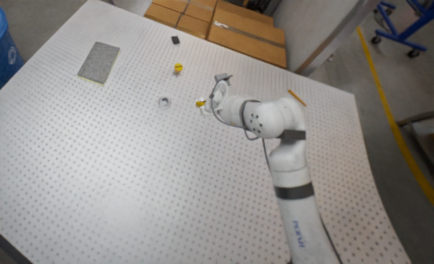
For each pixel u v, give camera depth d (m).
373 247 0.609
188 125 0.979
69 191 0.749
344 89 1.891
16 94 1.037
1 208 0.672
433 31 2.607
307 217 0.270
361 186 0.736
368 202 0.695
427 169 1.332
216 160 0.861
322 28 1.189
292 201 0.290
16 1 2.649
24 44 2.169
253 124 0.378
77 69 1.176
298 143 0.336
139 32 1.404
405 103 1.738
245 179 0.798
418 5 2.033
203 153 0.884
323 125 0.959
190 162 0.856
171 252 0.611
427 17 1.876
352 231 0.634
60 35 1.348
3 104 0.990
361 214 0.669
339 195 0.717
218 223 0.679
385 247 0.611
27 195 0.718
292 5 1.797
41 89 1.076
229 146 0.906
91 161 0.842
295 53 1.441
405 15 2.875
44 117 0.966
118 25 1.440
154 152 0.884
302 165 0.310
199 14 2.015
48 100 1.031
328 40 1.069
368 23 2.675
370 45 2.351
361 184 0.741
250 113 0.394
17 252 0.579
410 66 2.094
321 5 1.286
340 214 0.670
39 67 1.167
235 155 0.875
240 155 0.874
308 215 0.271
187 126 0.975
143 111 1.023
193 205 0.730
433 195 1.226
